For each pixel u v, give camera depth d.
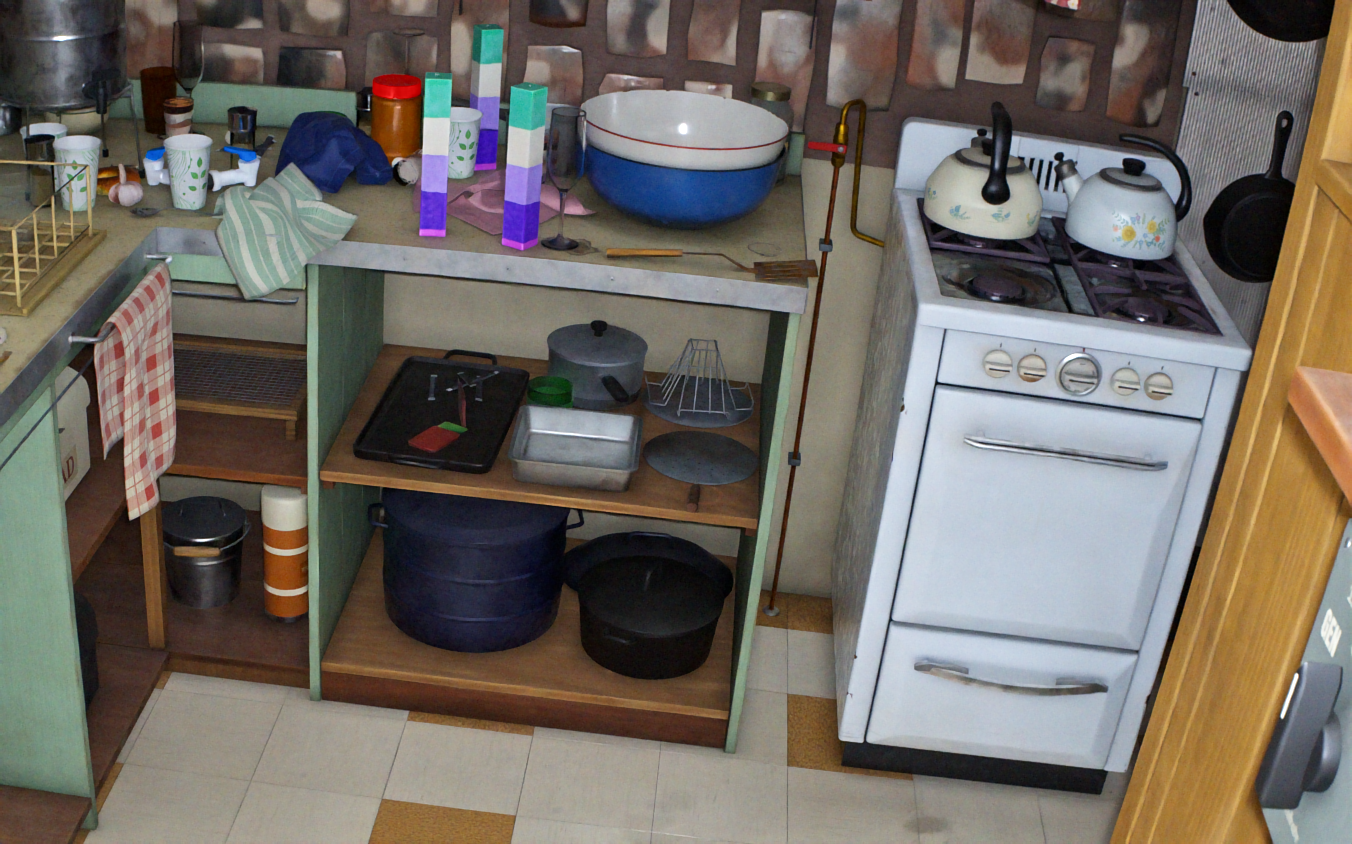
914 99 2.916
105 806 2.796
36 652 2.558
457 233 2.626
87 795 2.703
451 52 2.972
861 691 2.870
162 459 2.589
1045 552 2.652
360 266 2.590
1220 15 2.739
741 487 2.871
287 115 3.056
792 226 2.760
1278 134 2.823
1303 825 0.764
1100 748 2.847
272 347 3.140
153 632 3.055
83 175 2.606
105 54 2.610
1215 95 2.817
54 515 2.419
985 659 2.774
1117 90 2.846
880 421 2.839
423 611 3.064
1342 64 1.009
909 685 2.819
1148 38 2.786
